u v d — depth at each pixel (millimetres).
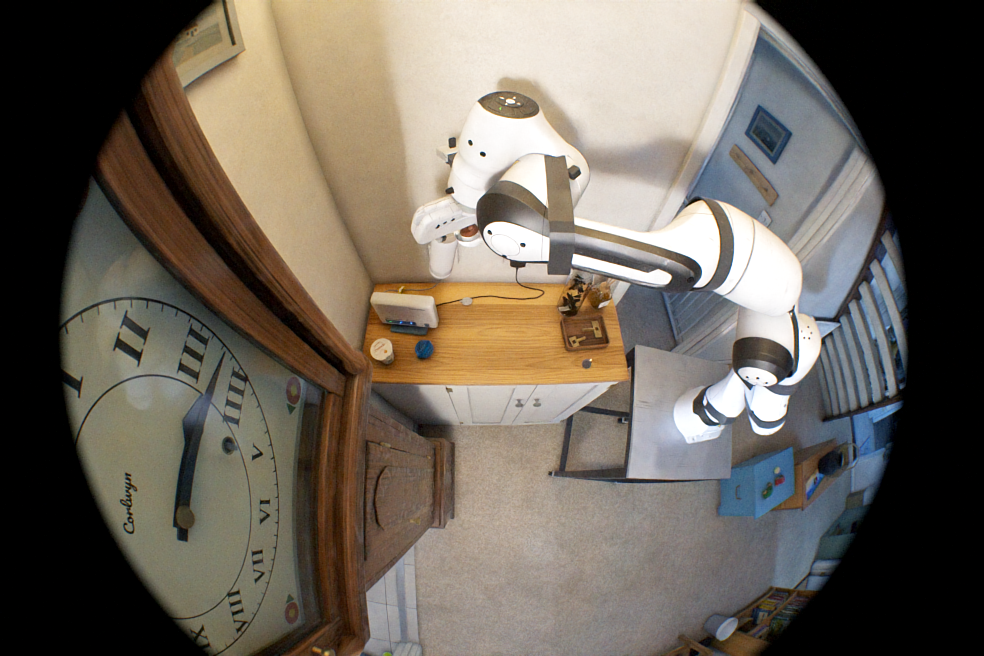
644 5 222
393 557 519
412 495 724
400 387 964
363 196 676
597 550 1387
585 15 276
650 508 1487
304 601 210
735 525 1326
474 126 286
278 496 233
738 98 876
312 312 244
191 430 130
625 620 1109
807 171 608
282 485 245
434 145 561
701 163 514
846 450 881
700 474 689
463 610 1215
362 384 373
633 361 891
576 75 399
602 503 1528
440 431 1736
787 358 244
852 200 352
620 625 1093
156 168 72
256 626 110
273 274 183
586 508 1519
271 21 203
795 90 430
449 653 1039
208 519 125
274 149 386
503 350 918
